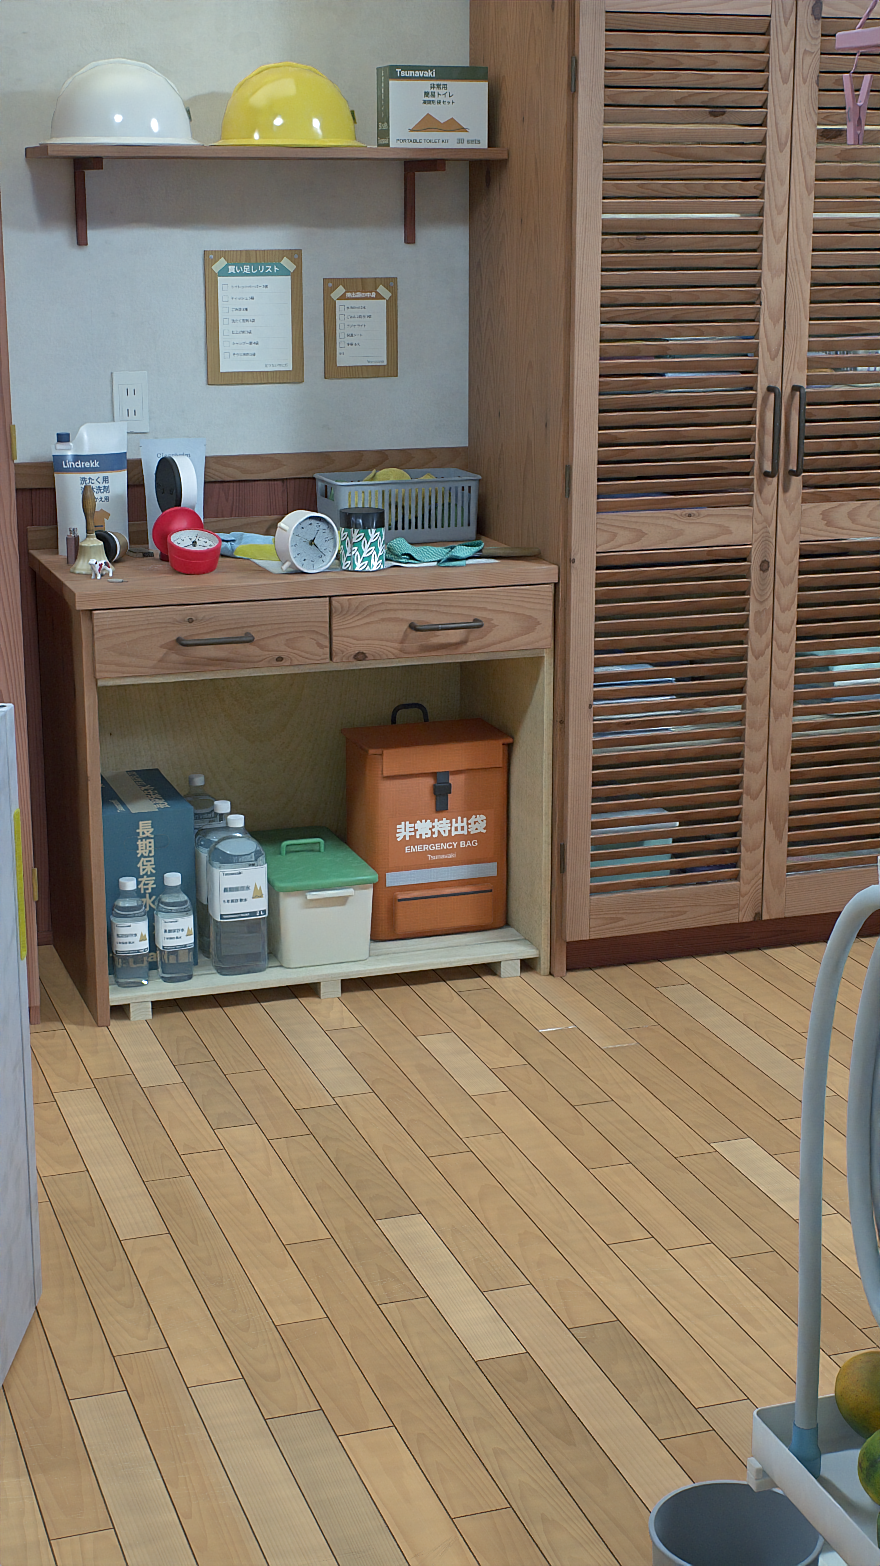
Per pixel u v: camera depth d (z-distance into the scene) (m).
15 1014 2.954
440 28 4.469
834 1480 1.941
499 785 4.509
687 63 4.076
